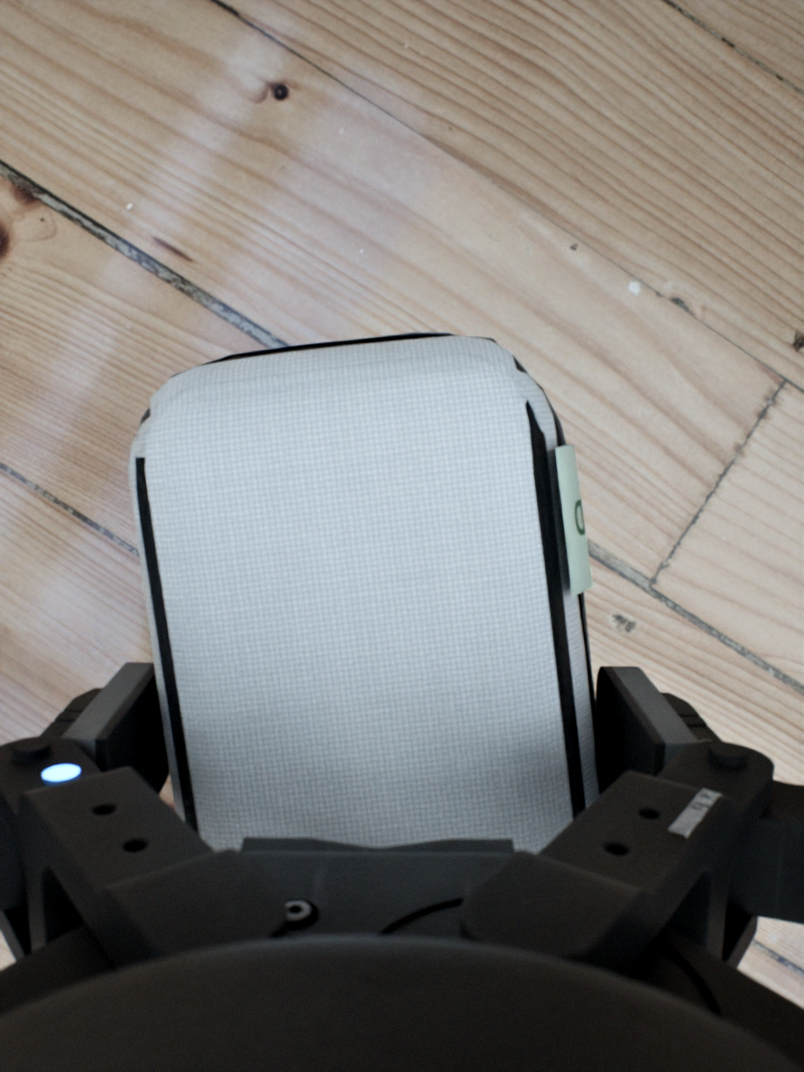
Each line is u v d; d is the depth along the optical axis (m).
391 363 0.142
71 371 0.255
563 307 0.253
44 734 0.141
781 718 0.262
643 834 0.094
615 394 0.255
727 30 0.246
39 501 0.258
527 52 0.247
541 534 0.141
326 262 0.252
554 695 0.142
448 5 0.246
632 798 0.101
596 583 0.259
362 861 0.099
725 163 0.249
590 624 0.260
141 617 0.261
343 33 0.247
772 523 0.258
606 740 0.160
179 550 0.139
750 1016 0.076
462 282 0.253
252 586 0.139
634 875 0.086
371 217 0.251
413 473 0.137
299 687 0.140
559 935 0.073
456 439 0.137
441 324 0.254
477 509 0.138
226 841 0.143
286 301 0.253
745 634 0.260
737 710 0.262
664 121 0.248
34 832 0.099
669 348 0.254
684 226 0.251
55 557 0.260
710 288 0.252
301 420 0.138
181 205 0.251
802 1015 0.076
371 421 0.137
